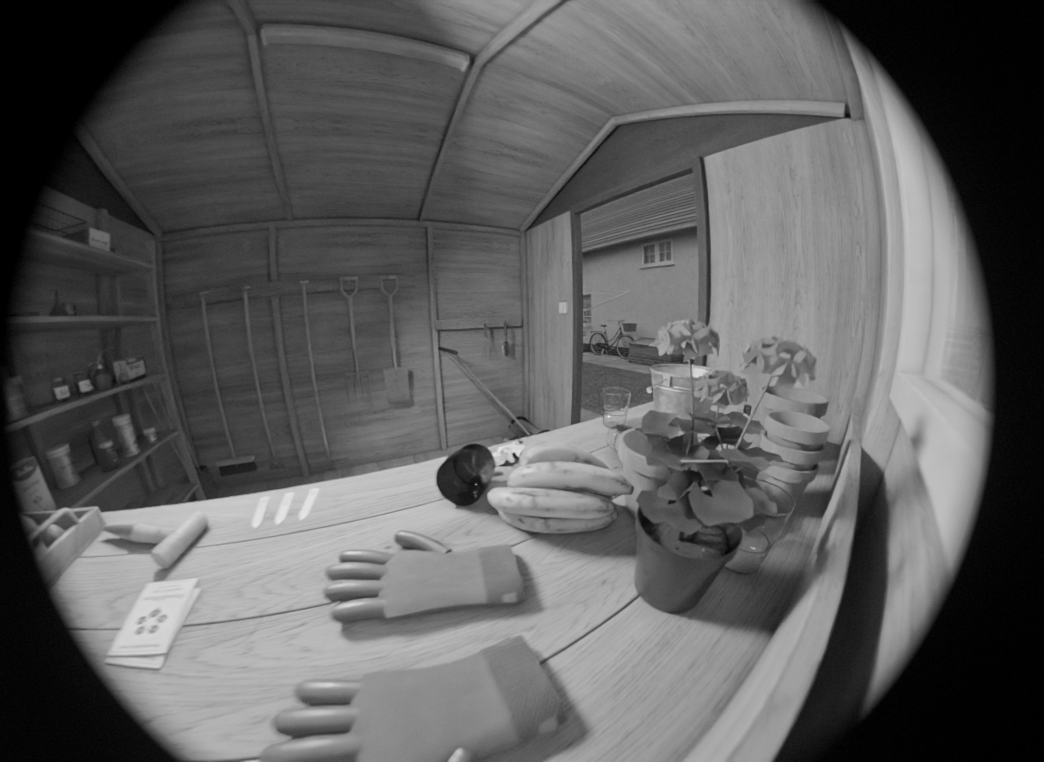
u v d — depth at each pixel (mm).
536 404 2794
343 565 274
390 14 608
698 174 1063
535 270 2502
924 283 145
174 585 206
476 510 432
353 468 2208
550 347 2473
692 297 5957
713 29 444
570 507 333
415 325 2290
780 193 798
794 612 133
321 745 100
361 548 340
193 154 886
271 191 1367
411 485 504
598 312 8830
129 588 176
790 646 85
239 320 1652
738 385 245
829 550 130
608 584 277
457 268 2358
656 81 852
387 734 119
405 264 2154
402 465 2281
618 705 149
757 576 238
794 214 775
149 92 487
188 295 1391
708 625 201
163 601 180
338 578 265
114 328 905
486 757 120
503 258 2534
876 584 115
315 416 2038
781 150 730
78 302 641
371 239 1992
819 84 422
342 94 959
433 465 580
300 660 177
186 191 1059
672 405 712
